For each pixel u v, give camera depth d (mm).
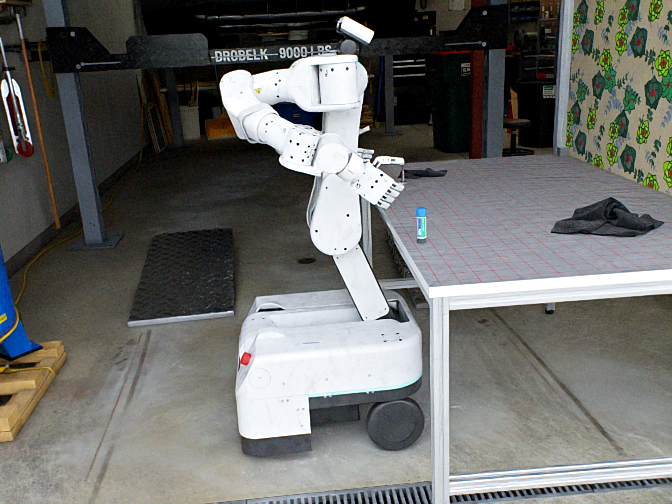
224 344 2959
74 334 3153
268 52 4289
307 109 1778
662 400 2349
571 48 2738
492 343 2832
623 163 2379
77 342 3065
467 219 1973
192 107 9183
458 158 6953
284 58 4308
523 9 9741
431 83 7405
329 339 2067
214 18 4392
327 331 2124
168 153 8293
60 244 4631
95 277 3923
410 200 2234
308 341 2061
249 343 2132
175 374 2714
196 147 8658
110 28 6980
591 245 1682
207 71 9808
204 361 2811
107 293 3656
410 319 2179
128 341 3044
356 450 2153
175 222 5045
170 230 4834
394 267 3815
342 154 1643
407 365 2048
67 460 2190
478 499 1980
